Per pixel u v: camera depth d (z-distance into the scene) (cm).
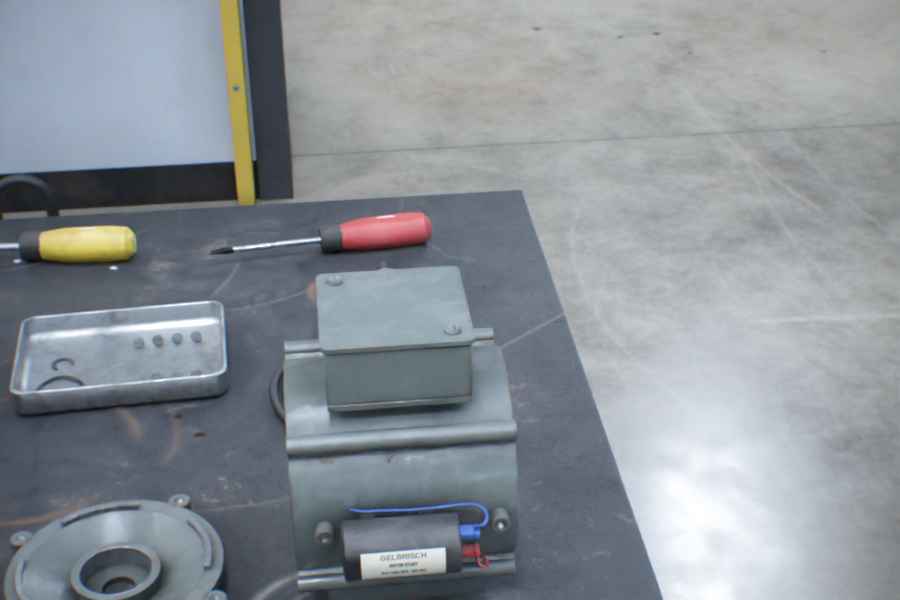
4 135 330.1
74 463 109.1
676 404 269.7
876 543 235.1
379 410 88.8
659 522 240.0
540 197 345.0
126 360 120.7
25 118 328.6
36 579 94.9
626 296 304.4
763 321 295.3
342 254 137.4
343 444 86.5
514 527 90.2
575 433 112.1
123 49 323.2
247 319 127.1
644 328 293.2
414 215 138.1
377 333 86.2
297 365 92.0
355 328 86.7
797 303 301.5
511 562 93.1
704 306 300.6
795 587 226.1
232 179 341.9
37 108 327.7
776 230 329.8
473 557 92.9
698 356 284.0
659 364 281.6
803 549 233.9
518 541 101.0
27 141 331.5
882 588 225.8
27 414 114.2
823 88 403.2
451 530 85.8
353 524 86.0
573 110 390.6
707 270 313.8
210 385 115.6
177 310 124.9
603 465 108.5
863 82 406.9
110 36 321.3
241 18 322.8
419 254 137.3
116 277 133.7
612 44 434.0
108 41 321.8
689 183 351.2
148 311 124.5
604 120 384.6
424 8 463.1
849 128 379.3
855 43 433.7
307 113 389.8
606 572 98.1
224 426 113.1
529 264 135.5
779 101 395.3
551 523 102.7
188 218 144.0
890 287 307.0
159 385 114.7
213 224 142.8
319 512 87.9
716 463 253.9
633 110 390.4
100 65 324.4
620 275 312.1
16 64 322.0
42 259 135.9
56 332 123.9
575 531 101.9
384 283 91.4
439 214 144.5
